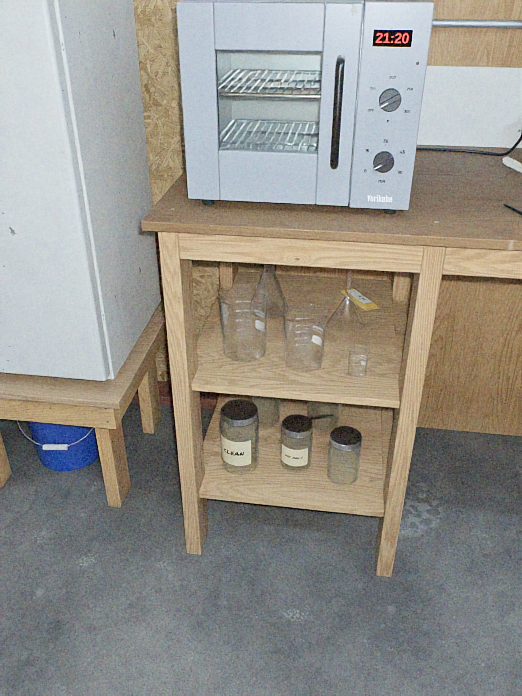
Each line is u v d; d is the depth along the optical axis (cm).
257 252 115.4
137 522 171.2
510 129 153.5
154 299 178.9
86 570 157.8
